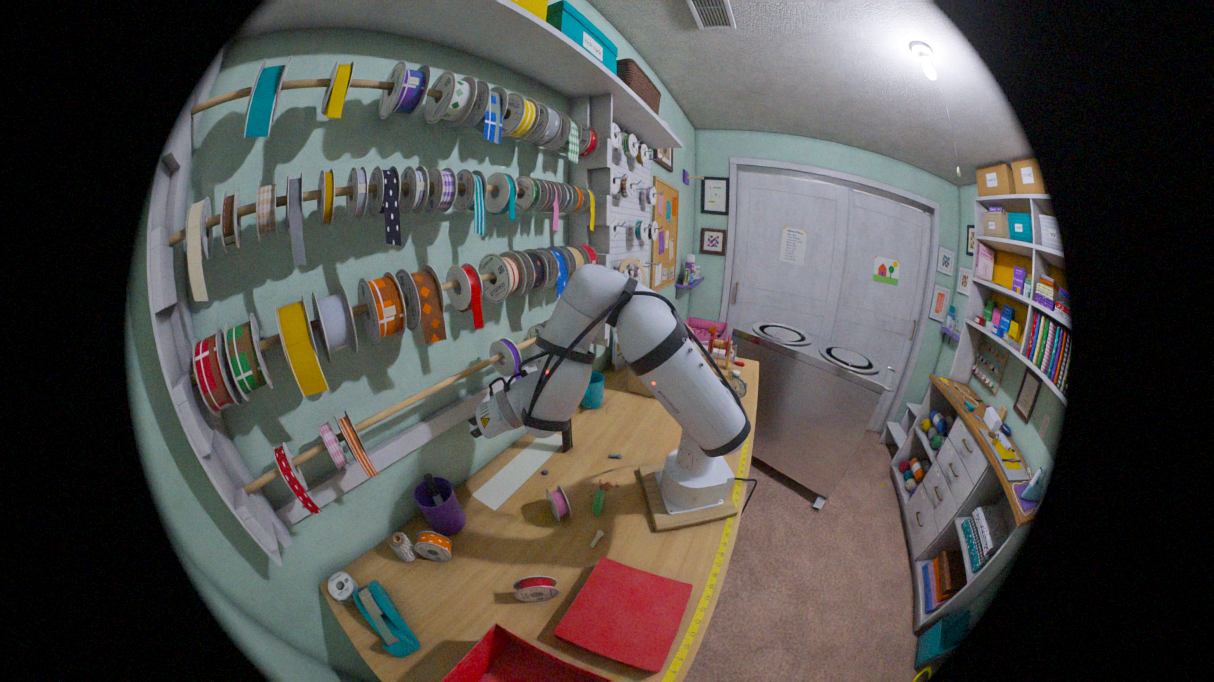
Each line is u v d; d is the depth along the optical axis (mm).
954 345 1062
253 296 194
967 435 547
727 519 510
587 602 336
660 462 696
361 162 295
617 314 413
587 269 423
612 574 387
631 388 1018
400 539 370
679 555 443
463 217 502
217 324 139
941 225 1021
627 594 350
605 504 574
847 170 1403
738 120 1552
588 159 705
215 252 119
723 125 1708
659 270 1549
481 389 618
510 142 545
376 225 355
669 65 1002
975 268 661
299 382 212
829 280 1769
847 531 1051
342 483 325
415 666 179
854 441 1101
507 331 676
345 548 318
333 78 143
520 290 545
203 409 93
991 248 505
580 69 491
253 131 85
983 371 658
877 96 594
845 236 1595
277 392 240
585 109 656
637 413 902
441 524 439
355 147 276
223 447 119
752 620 763
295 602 161
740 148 1791
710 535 478
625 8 590
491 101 362
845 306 1772
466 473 616
